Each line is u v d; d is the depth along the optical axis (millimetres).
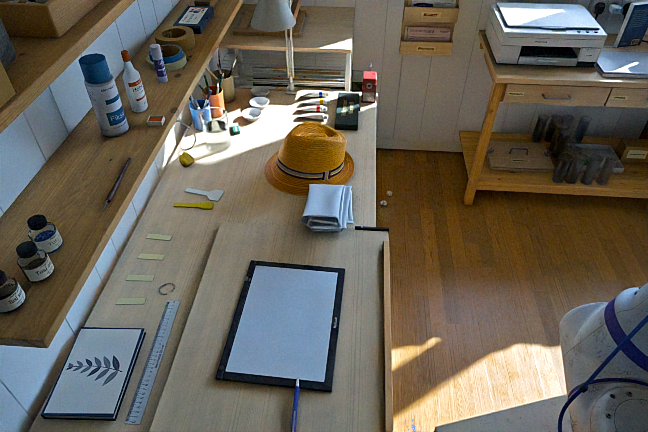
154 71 1334
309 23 2139
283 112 1904
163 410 1014
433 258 2342
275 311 1185
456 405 1810
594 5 2332
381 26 2520
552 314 2107
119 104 1071
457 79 2678
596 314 917
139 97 1155
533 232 2472
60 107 1077
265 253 1336
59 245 843
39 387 1059
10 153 930
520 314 2106
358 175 1615
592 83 2097
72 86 1117
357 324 1168
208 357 1104
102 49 1237
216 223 1447
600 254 2363
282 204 1510
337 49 1952
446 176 2804
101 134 1110
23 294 759
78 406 1019
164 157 1673
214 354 1109
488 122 2284
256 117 1835
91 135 1107
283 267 1289
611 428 762
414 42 2504
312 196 1438
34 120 993
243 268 1297
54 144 1063
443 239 2435
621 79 2099
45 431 1000
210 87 1863
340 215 1372
